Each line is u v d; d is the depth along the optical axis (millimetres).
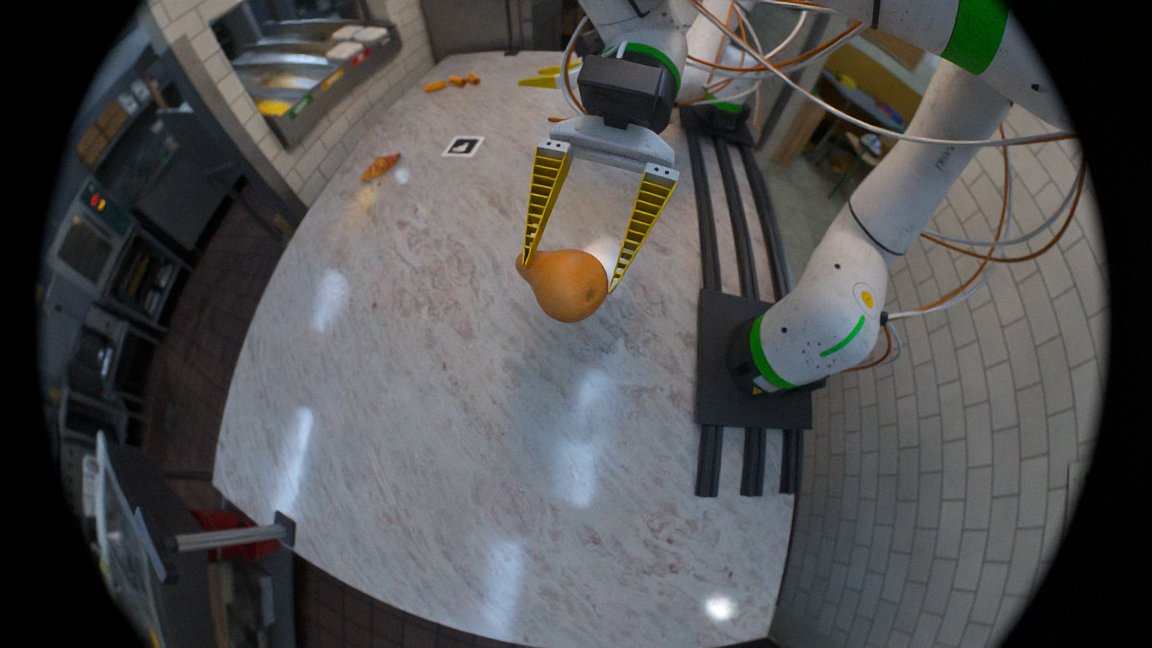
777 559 378
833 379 895
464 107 836
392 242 610
